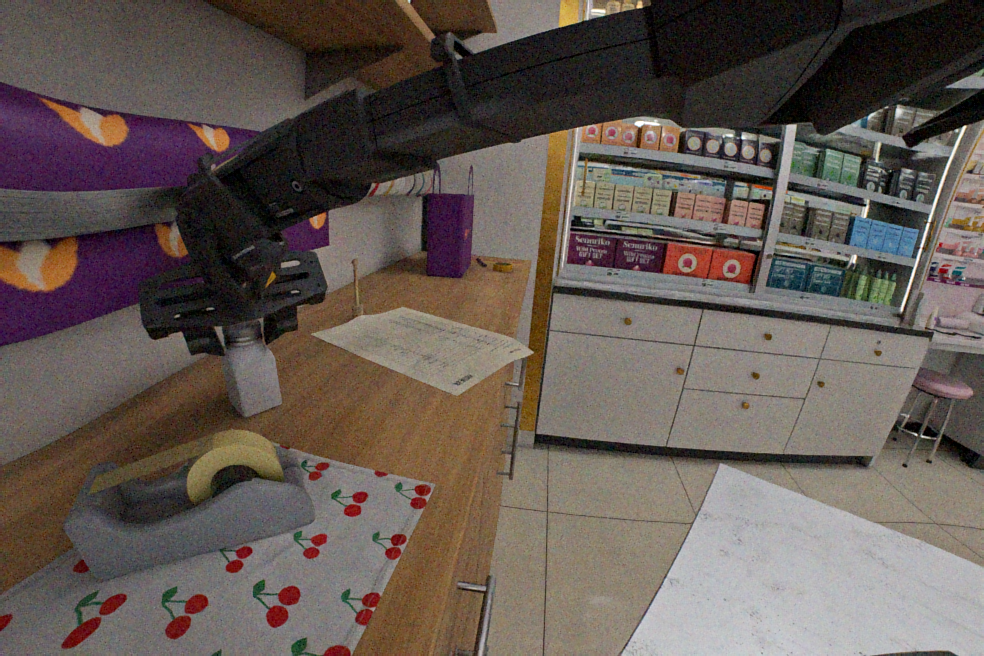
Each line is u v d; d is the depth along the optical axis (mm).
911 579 249
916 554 271
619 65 90
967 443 1622
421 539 255
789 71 68
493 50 102
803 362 1468
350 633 182
